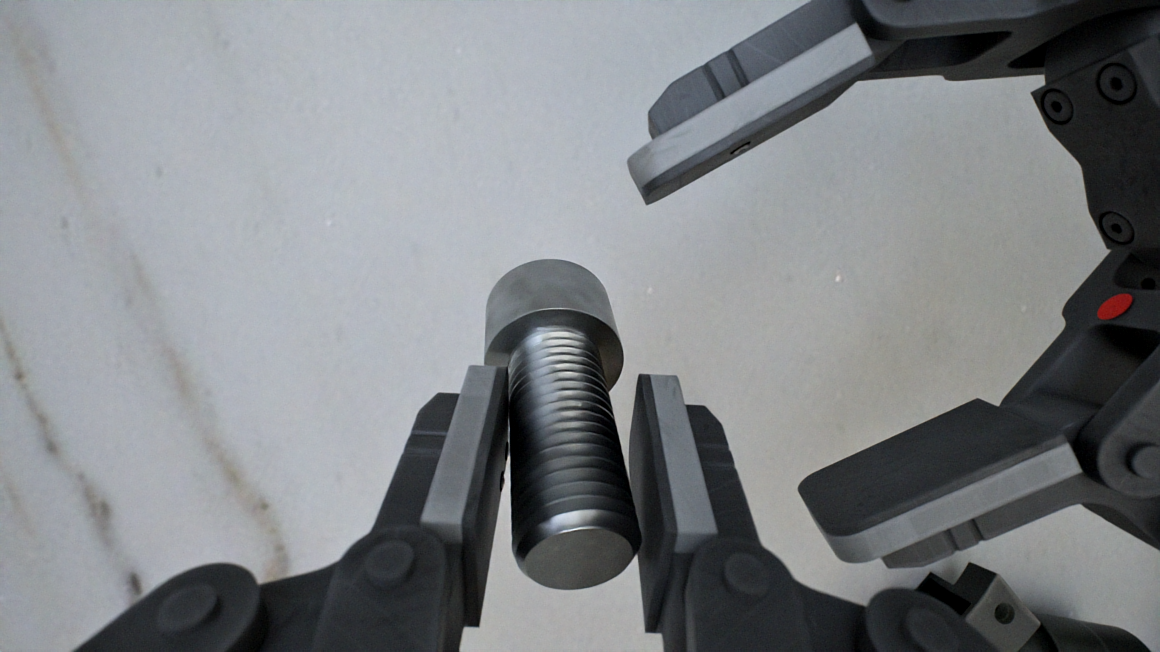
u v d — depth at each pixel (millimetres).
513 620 249
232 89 234
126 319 231
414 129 241
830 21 84
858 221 261
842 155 259
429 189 242
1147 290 92
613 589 253
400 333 242
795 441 260
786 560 260
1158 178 84
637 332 252
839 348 261
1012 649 234
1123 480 82
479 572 77
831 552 262
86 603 232
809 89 82
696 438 92
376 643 55
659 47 251
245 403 236
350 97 238
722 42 253
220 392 235
